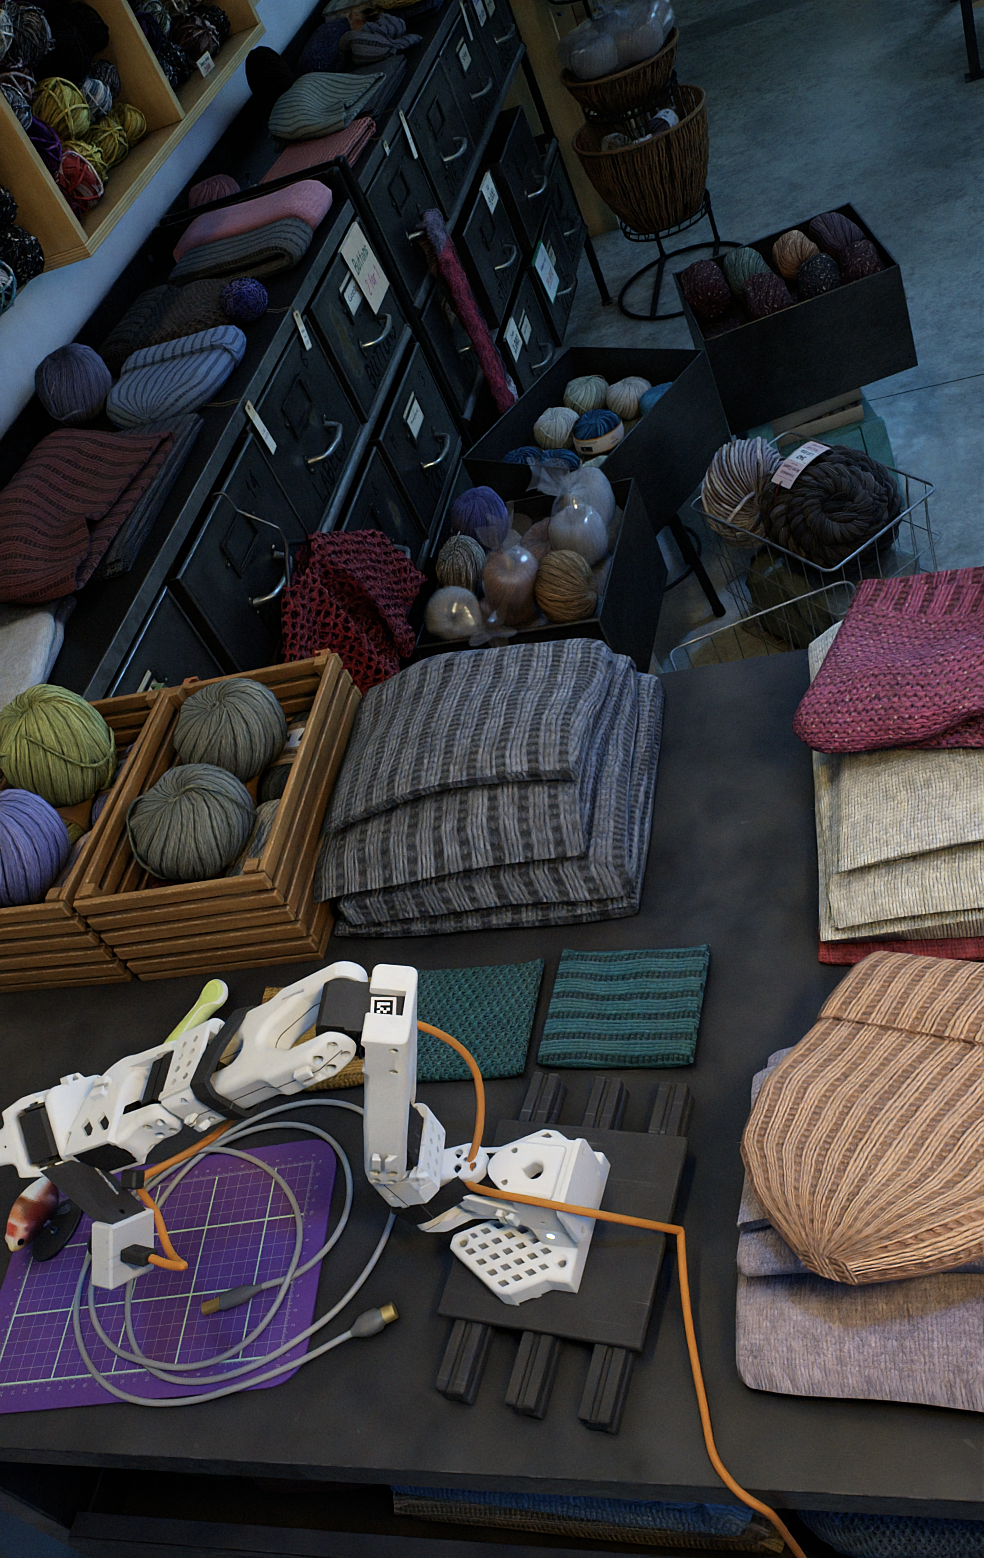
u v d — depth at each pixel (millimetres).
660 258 4145
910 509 2375
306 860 1144
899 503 2407
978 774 910
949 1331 706
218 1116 769
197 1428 889
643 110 3564
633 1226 846
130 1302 971
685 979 982
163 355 2060
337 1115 1026
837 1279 675
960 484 2885
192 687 1311
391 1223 939
